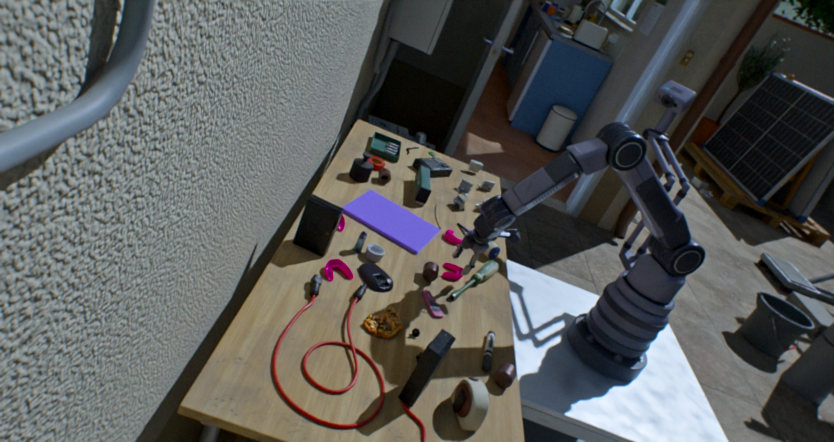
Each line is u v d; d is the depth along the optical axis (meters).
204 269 0.850
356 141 1.918
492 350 1.222
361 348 1.095
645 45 4.805
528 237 3.666
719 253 4.818
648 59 4.620
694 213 5.530
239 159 0.792
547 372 1.401
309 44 0.954
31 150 0.294
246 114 0.737
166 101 0.480
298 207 1.718
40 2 0.291
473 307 1.356
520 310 1.588
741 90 7.794
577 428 1.315
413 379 0.994
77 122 0.326
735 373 3.210
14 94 0.298
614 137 1.191
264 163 0.968
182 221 0.652
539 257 3.485
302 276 1.208
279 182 1.196
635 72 4.777
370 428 0.948
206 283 0.901
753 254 5.141
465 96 3.934
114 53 0.358
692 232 5.019
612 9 6.522
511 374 1.145
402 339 1.162
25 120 0.314
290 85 0.930
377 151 1.874
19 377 0.426
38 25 0.295
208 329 1.077
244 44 0.621
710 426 1.479
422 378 0.986
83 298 0.476
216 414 0.863
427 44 2.129
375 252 1.382
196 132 0.580
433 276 1.357
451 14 3.725
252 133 0.806
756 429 2.827
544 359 1.441
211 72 0.556
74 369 0.520
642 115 3.908
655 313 1.425
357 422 0.948
